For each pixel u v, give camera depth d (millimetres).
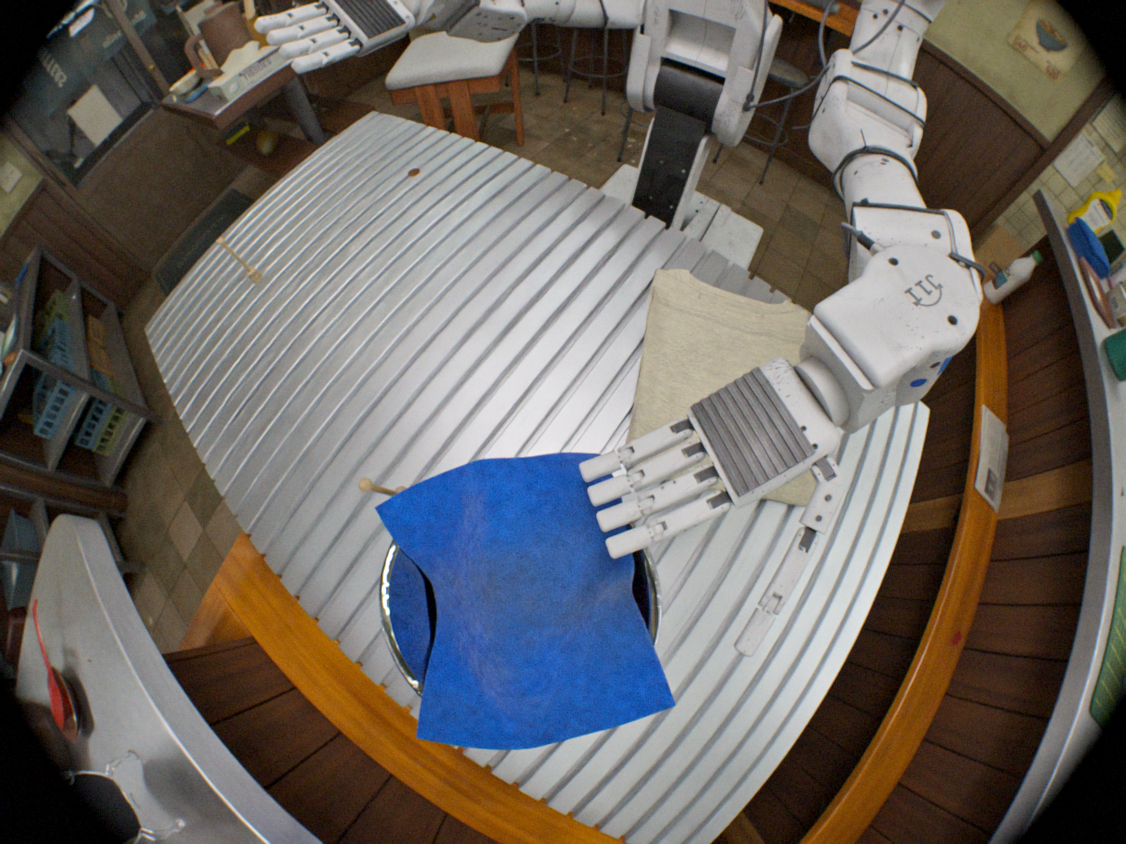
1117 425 200
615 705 245
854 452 404
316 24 204
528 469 311
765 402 232
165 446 1147
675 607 349
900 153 234
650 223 525
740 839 461
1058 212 401
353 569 368
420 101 1104
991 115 741
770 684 313
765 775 269
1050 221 393
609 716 240
